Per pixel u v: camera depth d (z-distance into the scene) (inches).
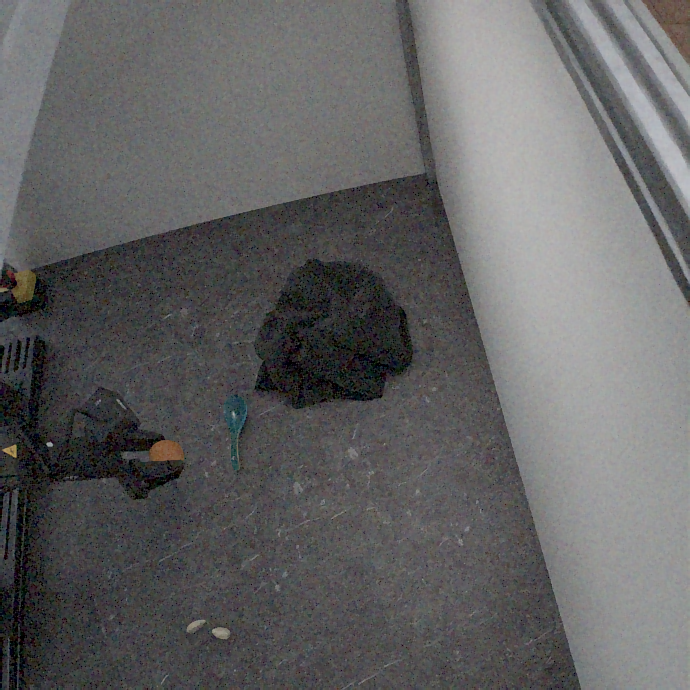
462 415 36.31
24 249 39.17
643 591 12.41
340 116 37.86
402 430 35.87
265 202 42.75
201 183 39.37
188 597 31.75
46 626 30.87
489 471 34.92
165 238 42.02
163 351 38.01
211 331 38.64
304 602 31.80
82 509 33.61
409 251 41.37
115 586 31.87
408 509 33.95
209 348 38.10
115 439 24.75
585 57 5.92
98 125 32.89
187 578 32.16
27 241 38.66
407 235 41.98
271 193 42.15
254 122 36.32
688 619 9.77
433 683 30.32
